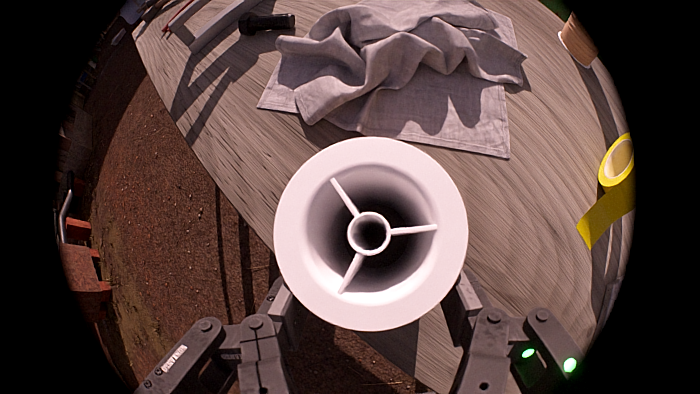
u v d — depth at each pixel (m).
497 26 0.189
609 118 0.152
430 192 0.086
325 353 0.862
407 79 0.190
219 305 0.968
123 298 1.092
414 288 0.080
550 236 0.154
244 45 0.249
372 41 0.200
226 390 0.057
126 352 0.994
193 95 0.246
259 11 0.263
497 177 0.173
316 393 0.819
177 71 0.268
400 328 0.164
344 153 0.094
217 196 1.075
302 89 0.207
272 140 0.211
